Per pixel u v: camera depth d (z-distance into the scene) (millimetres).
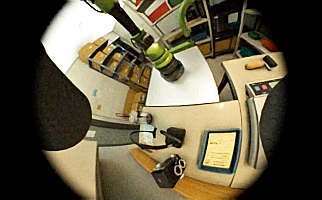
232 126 96
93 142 117
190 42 186
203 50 806
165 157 210
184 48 221
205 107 199
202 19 313
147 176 115
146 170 153
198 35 582
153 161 217
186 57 358
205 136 141
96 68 923
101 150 174
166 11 332
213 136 127
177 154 183
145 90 1756
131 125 1225
